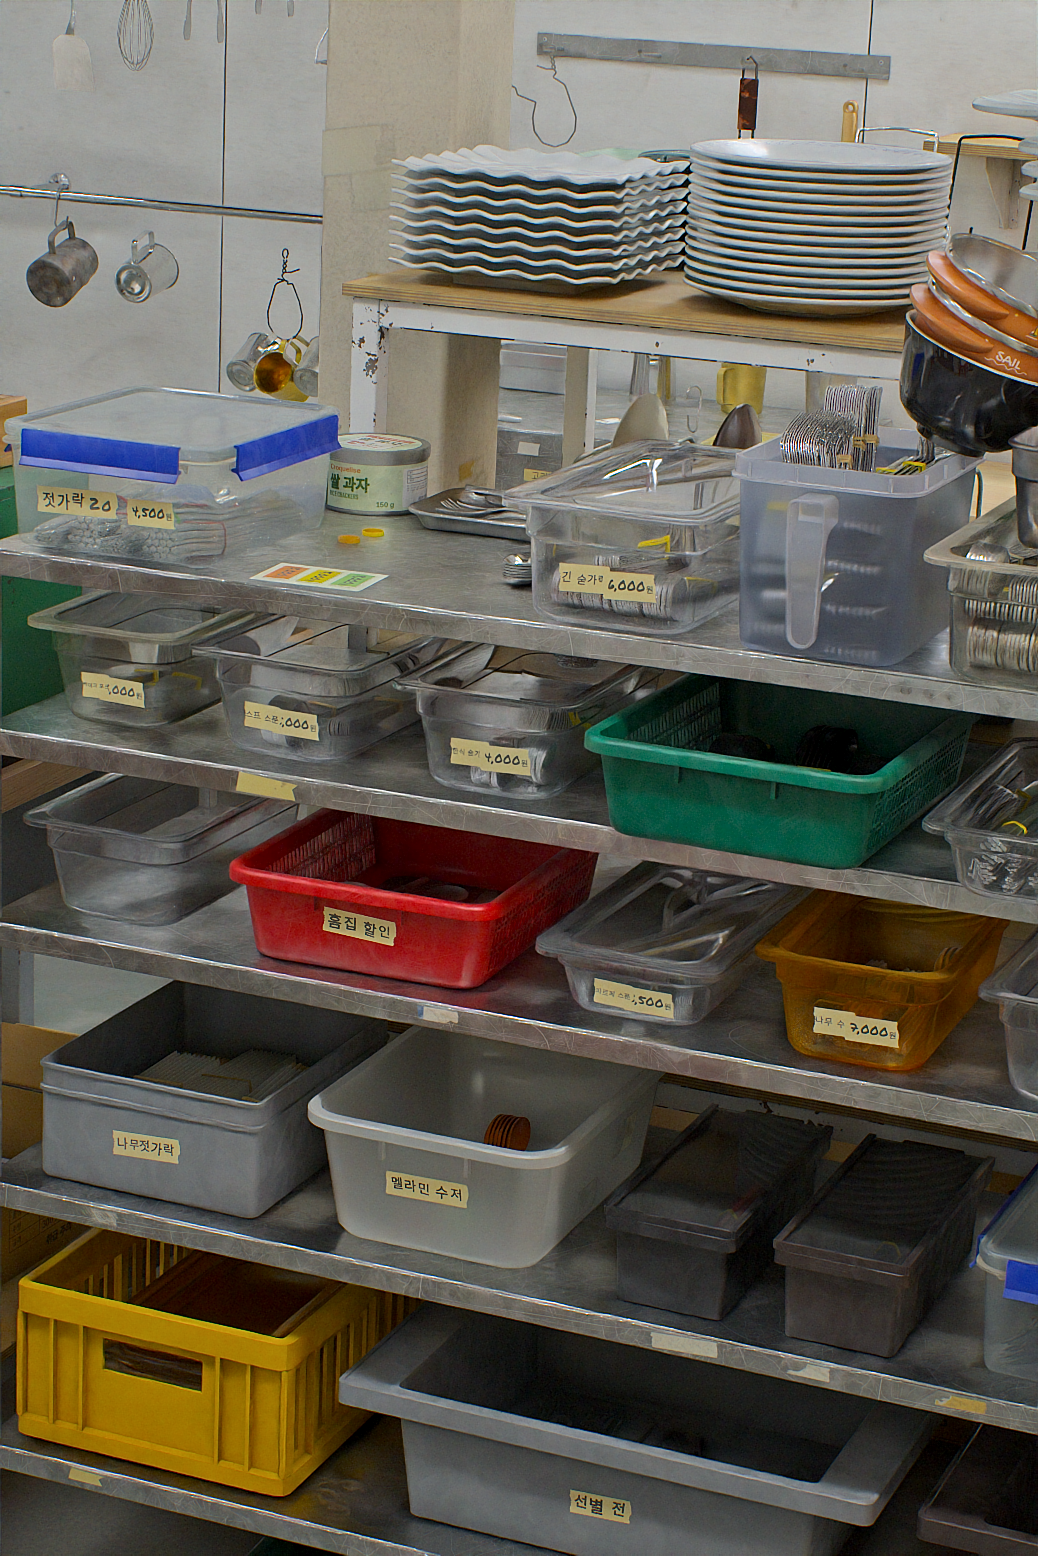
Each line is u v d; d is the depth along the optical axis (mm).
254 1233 3125
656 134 5396
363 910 3014
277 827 3480
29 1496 3647
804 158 3380
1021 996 3066
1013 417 2754
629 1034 2922
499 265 3379
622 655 2829
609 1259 3104
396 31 3620
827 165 3173
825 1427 3354
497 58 3699
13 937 3141
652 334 3261
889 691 2743
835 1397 3345
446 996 2997
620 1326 2985
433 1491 3165
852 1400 3338
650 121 5394
